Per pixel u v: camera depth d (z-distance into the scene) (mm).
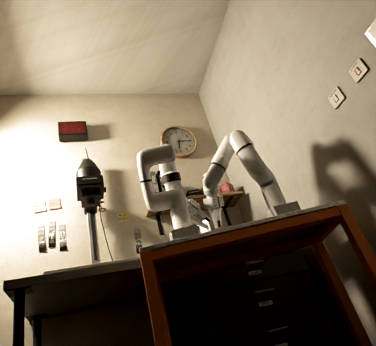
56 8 2103
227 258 1442
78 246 2029
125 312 1877
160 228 2207
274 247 1460
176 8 2291
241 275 1538
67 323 1785
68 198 2192
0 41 2199
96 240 1960
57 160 2336
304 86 1665
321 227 1374
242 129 2306
